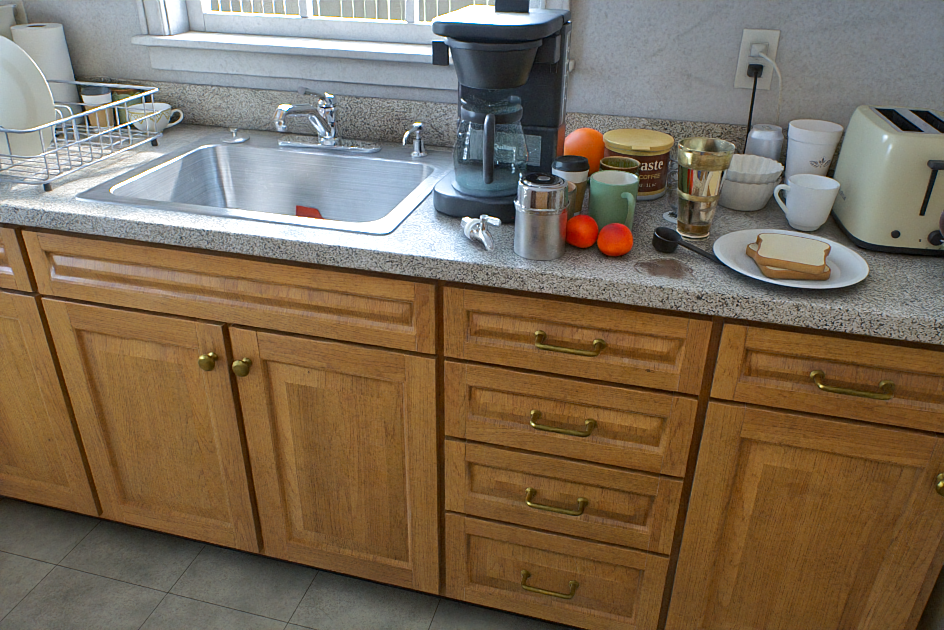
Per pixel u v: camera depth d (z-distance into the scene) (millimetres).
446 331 1283
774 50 1499
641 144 1411
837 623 1348
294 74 1781
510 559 1490
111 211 1362
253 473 1571
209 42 1767
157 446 1614
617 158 1383
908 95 1477
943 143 1148
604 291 1147
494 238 1273
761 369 1164
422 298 1266
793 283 1130
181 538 1890
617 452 1304
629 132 1486
